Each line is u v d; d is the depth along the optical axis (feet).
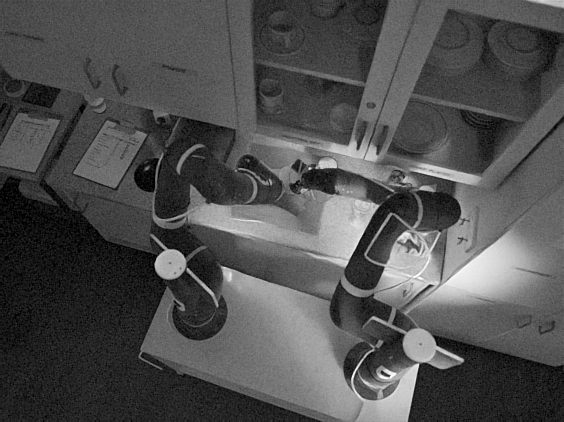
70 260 9.309
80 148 6.940
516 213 4.327
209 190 4.023
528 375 8.512
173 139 6.747
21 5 4.292
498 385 8.437
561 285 5.187
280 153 6.936
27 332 8.724
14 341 8.654
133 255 9.368
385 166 6.874
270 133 5.117
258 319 5.941
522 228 4.315
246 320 5.935
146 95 5.091
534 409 8.275
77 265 9.269
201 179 4.042
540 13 3.011
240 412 8.213
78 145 6.961
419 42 3.487
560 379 8.487
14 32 4.689
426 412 8.243
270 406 8.258
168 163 4.242
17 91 7.258
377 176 6.804
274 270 7.980
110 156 6.874
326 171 5.381
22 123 7.093
